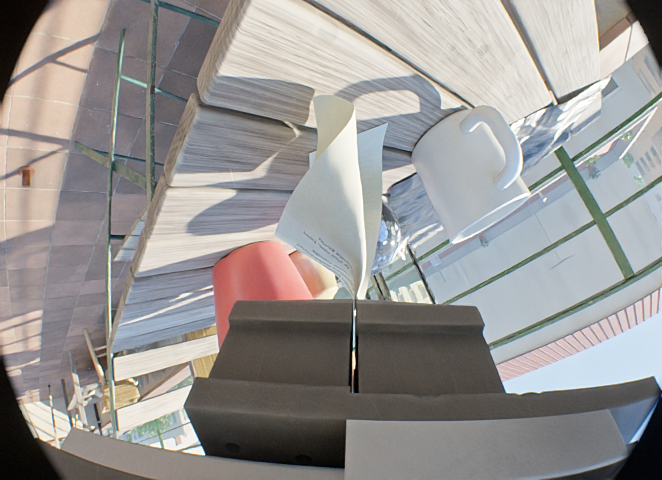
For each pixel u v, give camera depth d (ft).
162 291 0.984
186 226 0.724
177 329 1.444
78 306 6.042
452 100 0.772
